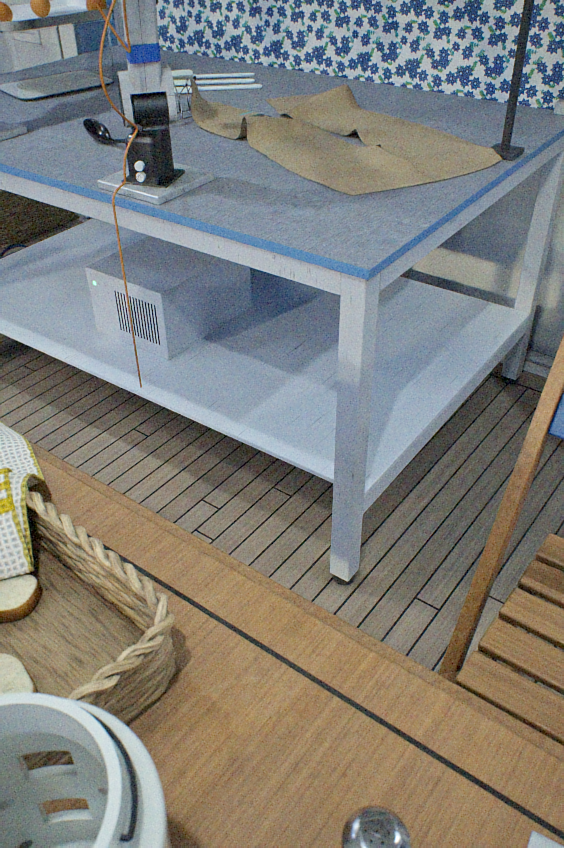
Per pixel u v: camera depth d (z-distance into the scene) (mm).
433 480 1844
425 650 1456
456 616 1519
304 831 475
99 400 2126
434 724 532
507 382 2165
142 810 325
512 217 2138
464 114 1759
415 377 1780
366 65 1991
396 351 1872
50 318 2023
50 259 2313
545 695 881
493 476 1853
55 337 1945
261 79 2043
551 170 1796
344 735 526
